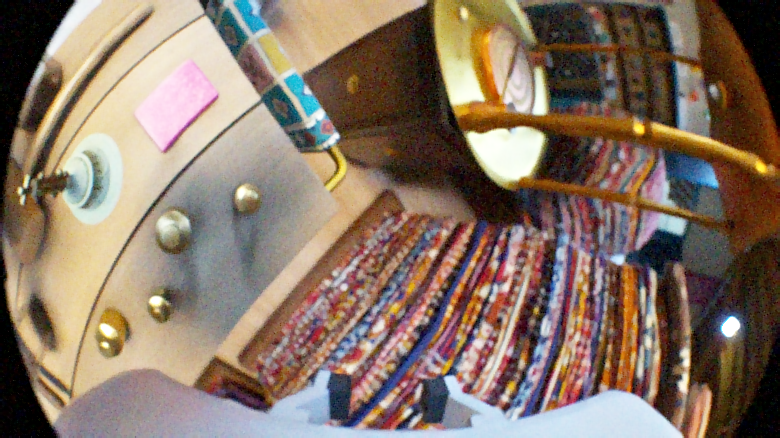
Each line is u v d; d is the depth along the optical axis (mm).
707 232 1881
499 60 529
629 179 939
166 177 184
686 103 1225
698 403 166
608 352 461
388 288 994
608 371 433
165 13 115
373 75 645
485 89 544
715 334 1520
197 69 166
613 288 567
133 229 166
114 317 140
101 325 115
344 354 867
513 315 677
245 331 1070
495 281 761
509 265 798
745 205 130
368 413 651
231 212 241
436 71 502
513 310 689
